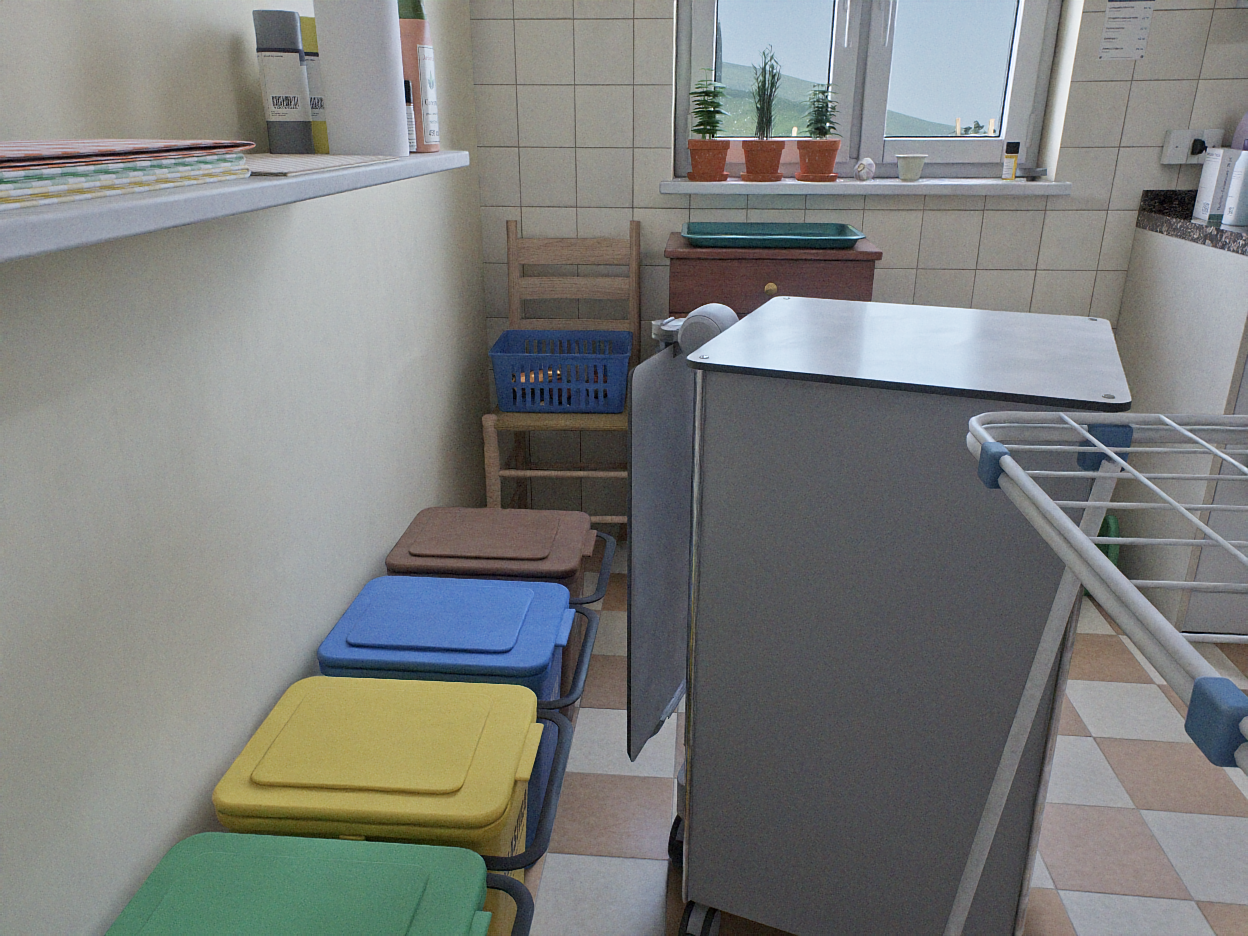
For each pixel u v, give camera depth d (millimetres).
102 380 974
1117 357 1074
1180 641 457
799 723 1178
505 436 2752
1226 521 2079
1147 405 2309
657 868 1516
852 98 2475
